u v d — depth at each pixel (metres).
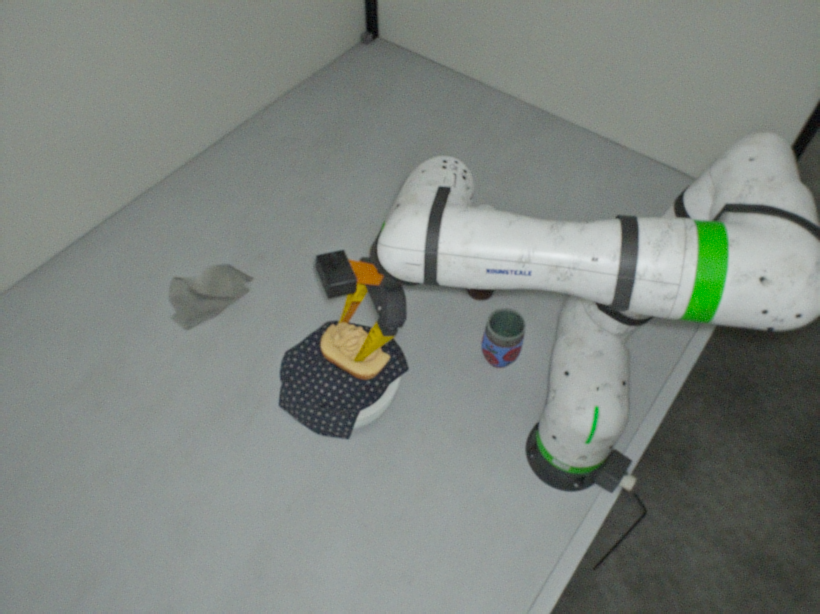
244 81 1.746
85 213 1.540
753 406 2.214
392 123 1.830
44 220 1.458
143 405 1.302
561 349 1.130
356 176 1.701
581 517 1.180
